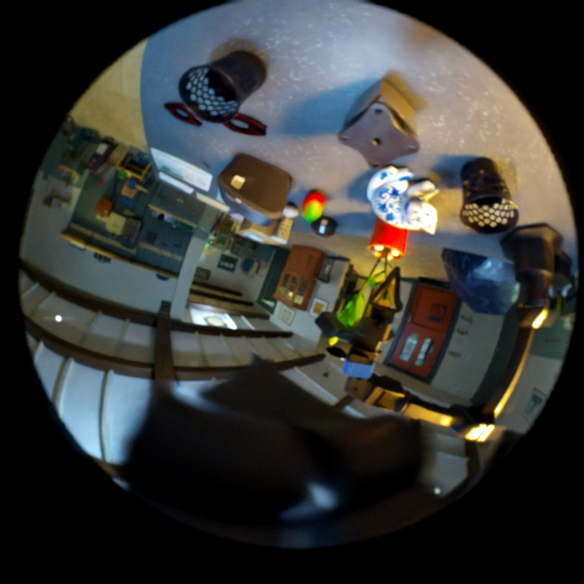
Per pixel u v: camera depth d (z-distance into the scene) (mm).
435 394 1871
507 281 500
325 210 508
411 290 3392
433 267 2186
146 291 2070
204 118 134
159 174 523
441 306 2817
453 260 1062
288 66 91
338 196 397
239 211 405
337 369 3290
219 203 783
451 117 74
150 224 1920
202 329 2669
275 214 364
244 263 6992
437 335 2735
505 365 876
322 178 344
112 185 1194
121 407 479
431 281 2881
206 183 537
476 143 77
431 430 1154
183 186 636
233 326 3762
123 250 1643
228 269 6922
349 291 5157
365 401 191
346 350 4633
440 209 247
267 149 290
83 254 1035
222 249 6517
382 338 162
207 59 62
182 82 64
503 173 73
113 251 1500
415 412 150
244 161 321
